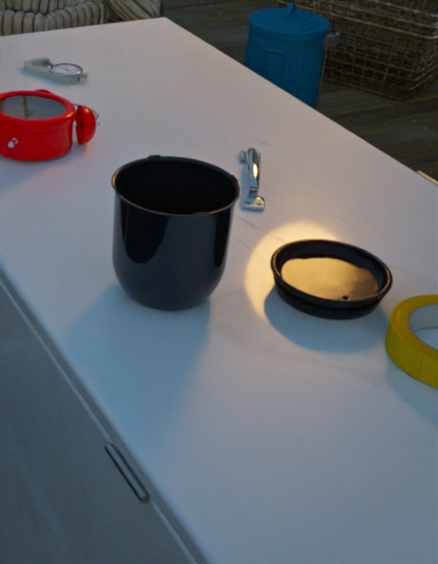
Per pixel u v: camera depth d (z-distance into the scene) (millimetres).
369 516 688
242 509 690
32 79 1379
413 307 867
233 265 969
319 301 876
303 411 782
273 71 2631
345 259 954
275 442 750
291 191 1108
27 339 926
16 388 987
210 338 863
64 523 923
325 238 1019
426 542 669
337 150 1204
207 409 781
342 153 1197
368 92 2971
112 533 811
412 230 1038
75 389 835
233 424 767
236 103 1324
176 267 855
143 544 754
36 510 999
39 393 922
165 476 716
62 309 896
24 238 1003
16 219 1036
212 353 845
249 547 661
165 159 921
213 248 857
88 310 895
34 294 915
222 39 3353
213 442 748
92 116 1175
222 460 732
